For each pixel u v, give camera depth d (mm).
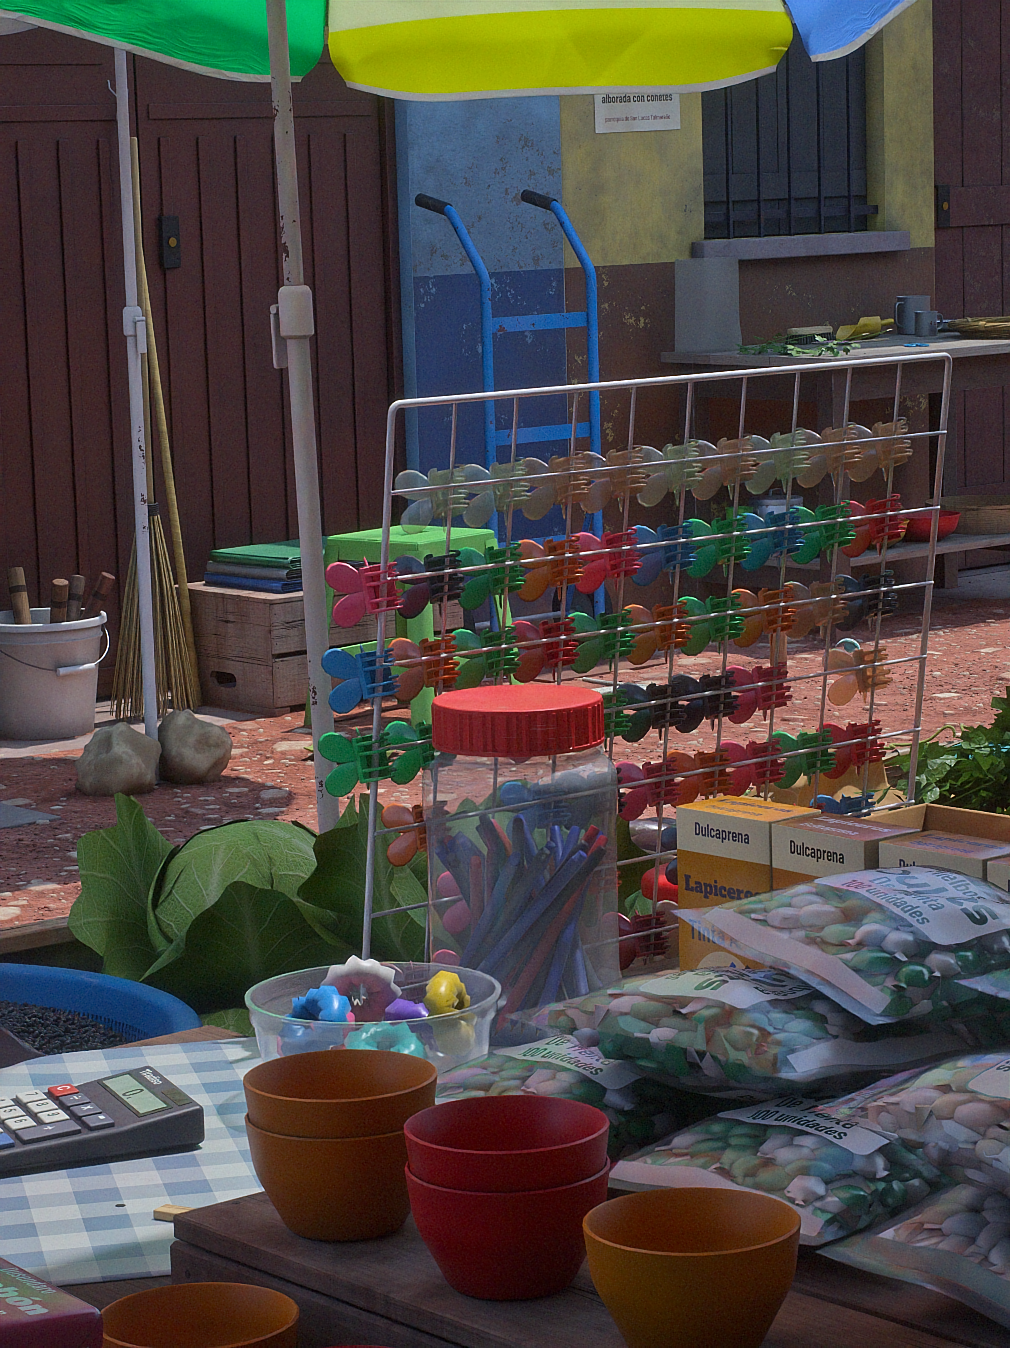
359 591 2104
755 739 7230
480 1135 1428
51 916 5733
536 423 8724
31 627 7413
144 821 3629
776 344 9124
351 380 8409
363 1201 1445
